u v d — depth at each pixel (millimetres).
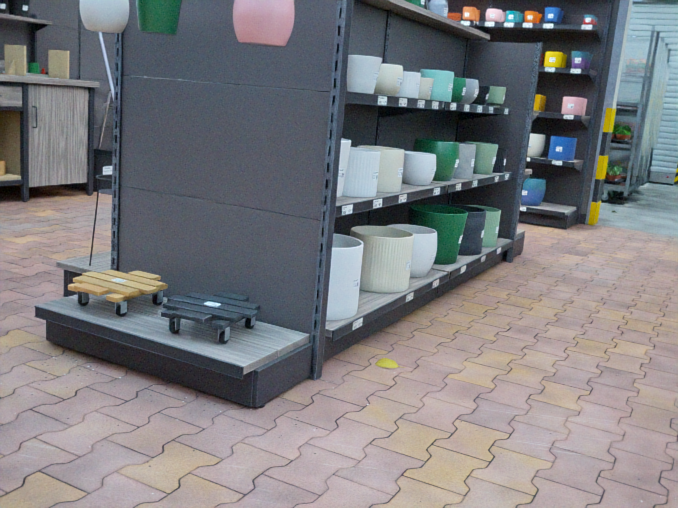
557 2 6081
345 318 2511
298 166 2258
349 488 1708
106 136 6518
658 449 2051
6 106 4820
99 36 6001
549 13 5828
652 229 6342
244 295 2431
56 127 5202
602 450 2016
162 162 2514
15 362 2277
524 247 4971
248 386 2069
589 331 3135
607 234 5848
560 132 6225
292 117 2243
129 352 2274
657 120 9817
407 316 3128
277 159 2291
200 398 2130
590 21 5694
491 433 2063
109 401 2059
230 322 2142
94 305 2424
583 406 2313
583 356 2799
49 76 5423
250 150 2334
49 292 3033
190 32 2377
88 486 1623
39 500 1554
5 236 3980
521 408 2256
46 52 5804
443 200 4426
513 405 2274
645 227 6428
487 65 4333
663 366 2762
